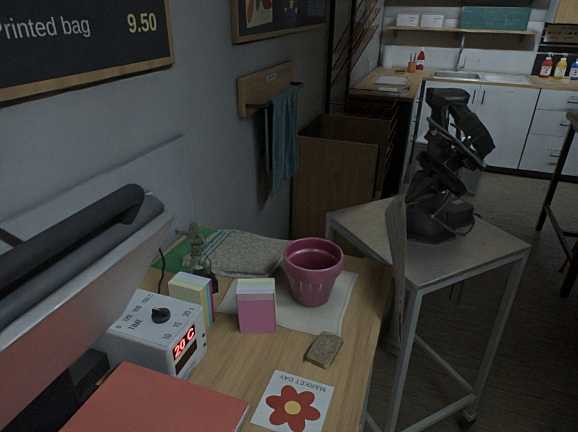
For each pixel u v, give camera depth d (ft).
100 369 2.418
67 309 1.254
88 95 2.770
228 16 4.352
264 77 5.340
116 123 3.060
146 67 3.165
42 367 1.448
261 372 2.617
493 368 6.353
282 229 7.422
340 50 8.846
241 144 5.184
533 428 5.465
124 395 2.076
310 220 7.579
